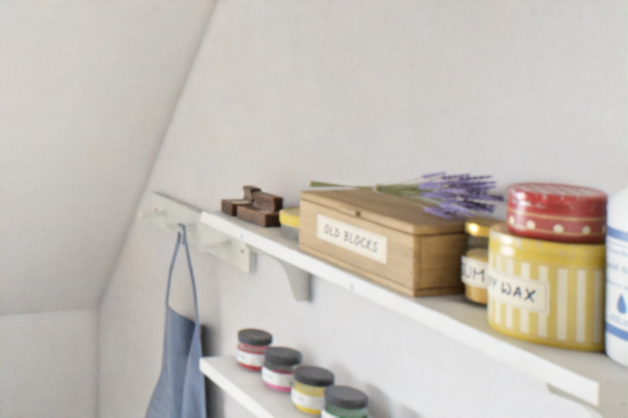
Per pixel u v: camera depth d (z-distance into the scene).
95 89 2.100
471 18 1.254
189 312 2.139
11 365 2.721
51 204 2.373
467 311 1.103
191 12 1.987
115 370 2.639
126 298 2.542
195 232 2.057
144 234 2.405
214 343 2.016
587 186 1.085
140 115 2.193
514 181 1.187
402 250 1.171
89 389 2.789
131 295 2.504
